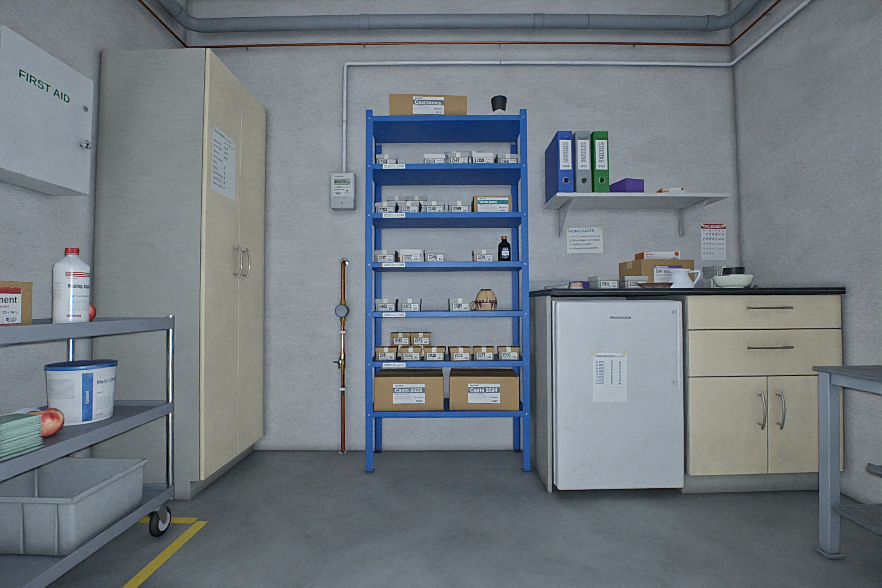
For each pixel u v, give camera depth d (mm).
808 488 1765
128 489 1283
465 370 2254
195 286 1752
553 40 2397
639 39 2396
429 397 2061
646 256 2134
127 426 1264
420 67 2394
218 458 1849
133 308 1750
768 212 2144
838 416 1294
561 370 1742
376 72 2394
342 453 2275
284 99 2391
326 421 2339
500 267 2097
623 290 1714
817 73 1831
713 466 1710
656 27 2328
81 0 1678
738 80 2347
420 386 2061
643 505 1667
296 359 2349
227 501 1716
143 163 1768
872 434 1597
